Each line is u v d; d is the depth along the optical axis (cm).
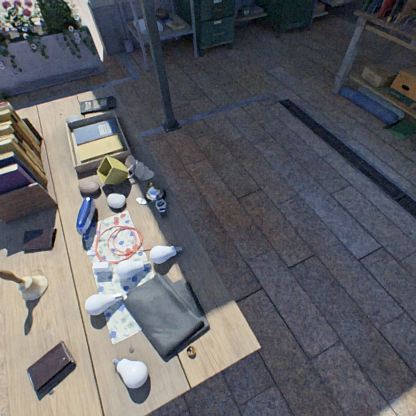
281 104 262.2
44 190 91.5
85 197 92.5
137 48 339.4
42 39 254.7
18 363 68.6
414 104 211.3
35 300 78.2
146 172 107.9
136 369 62.7
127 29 314.5
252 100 266.4
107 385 65.5
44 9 246.9
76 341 71.5
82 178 106.8
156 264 84.4
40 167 103.9
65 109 135.6
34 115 133.0
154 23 169.1
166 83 205.6
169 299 76.2
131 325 73.6
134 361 65.8
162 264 84.4
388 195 193.1
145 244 88.7
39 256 86.7
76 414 62.2
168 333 70.7
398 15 188.3
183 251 87.0
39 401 63.8
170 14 320.1
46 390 65.1
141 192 102.0
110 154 112.3
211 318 74.5
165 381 65.8
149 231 91.6
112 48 326.1
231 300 77.4
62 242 89.6
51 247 87.9
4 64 256.0
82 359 68.9
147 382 65.8
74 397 64.2
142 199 99.4
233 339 71.3
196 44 305.9
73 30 260.2
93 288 80.1
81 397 64.1
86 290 79.8
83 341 71.5
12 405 63.4
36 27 271.5
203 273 82.4
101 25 302.5
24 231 92.4
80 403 63.4
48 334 72.6
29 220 95.2
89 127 123.5
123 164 111.1
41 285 79.2
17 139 95.7
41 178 100.2
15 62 258.8
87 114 132.6
